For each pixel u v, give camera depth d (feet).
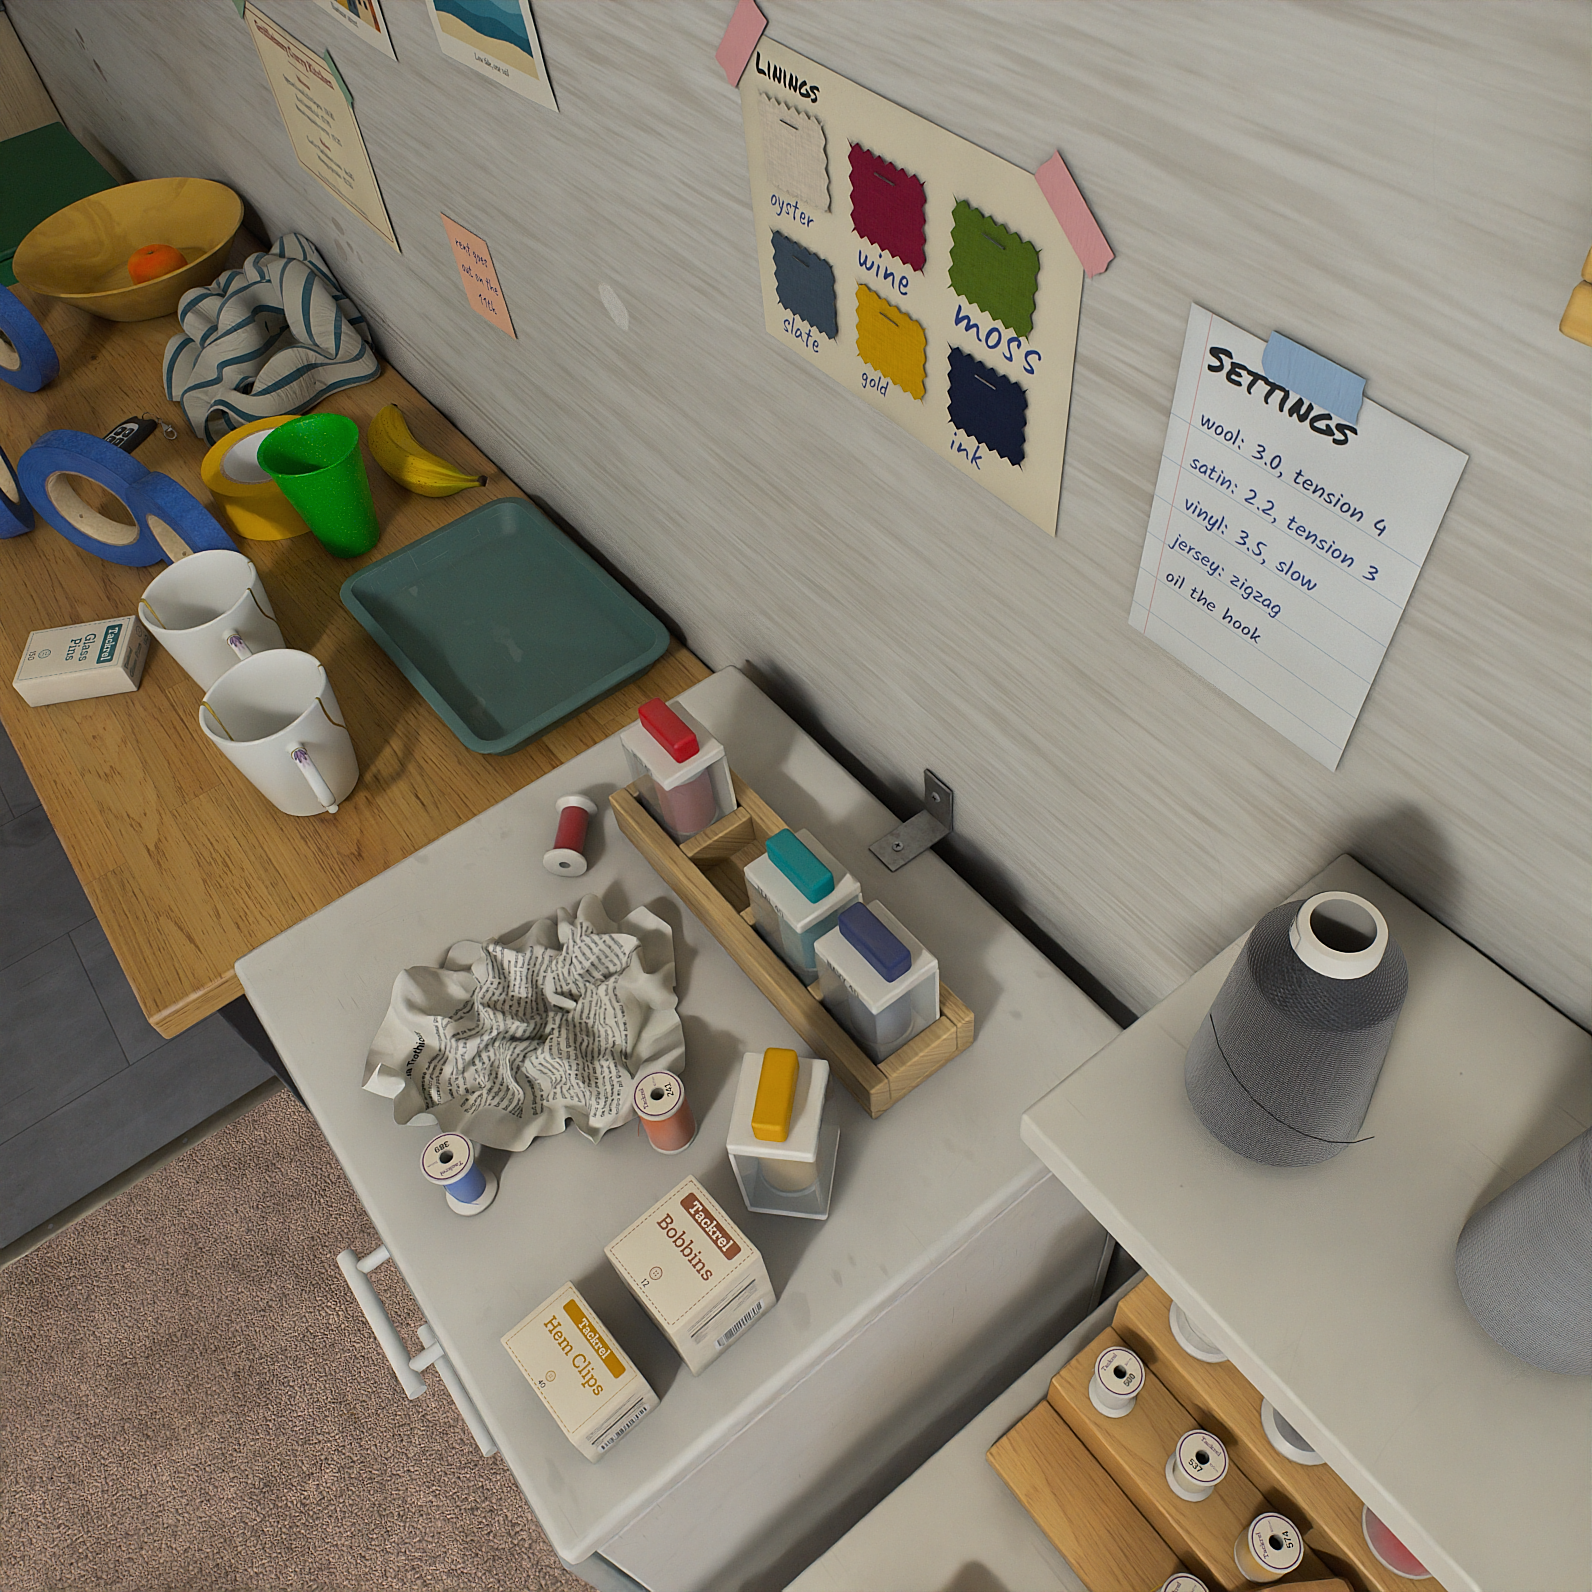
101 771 3.307
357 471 3.556
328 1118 2.375
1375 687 1.479
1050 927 2.530
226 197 4.810
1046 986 2.414
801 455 2.317
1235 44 1.187
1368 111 1.118
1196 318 1.396
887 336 1.881
